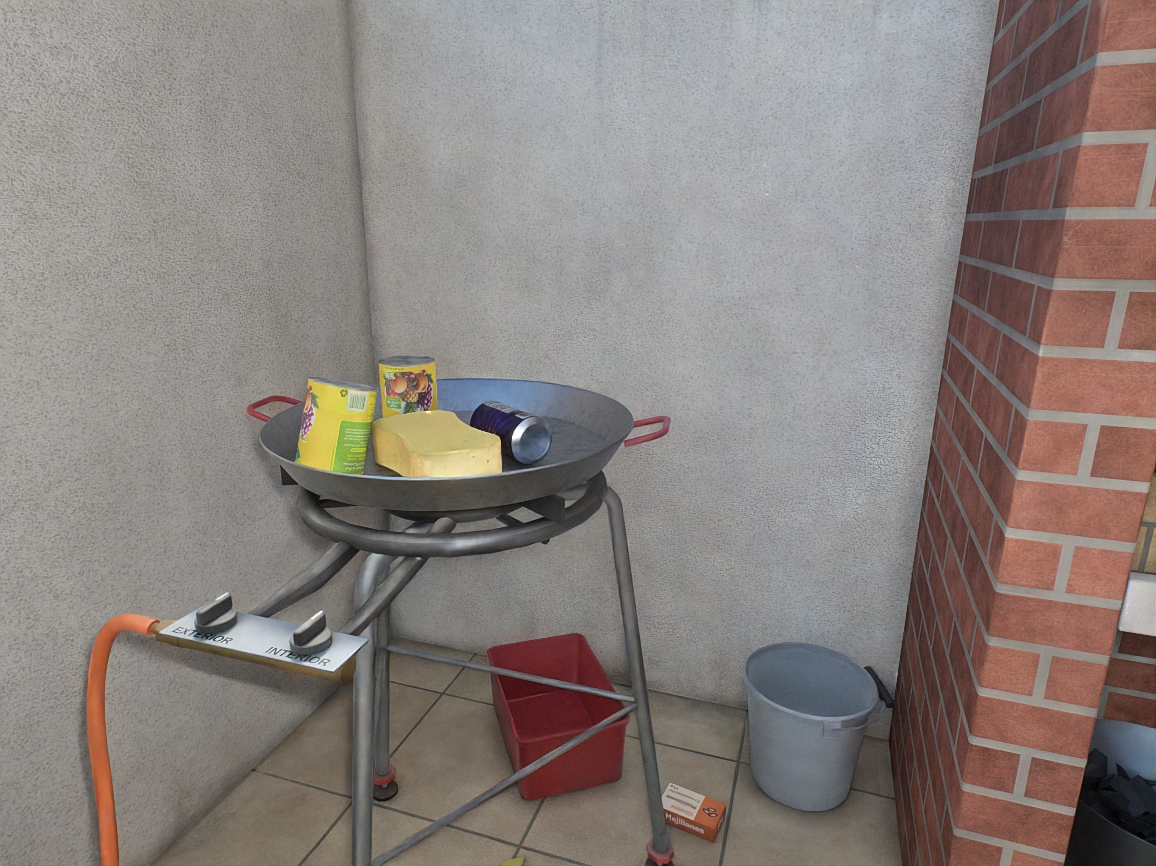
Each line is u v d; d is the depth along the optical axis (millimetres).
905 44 1208
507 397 1143
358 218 1590
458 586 1787
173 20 1121
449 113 1485
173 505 1201
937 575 1158
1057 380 736
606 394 1534
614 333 1493
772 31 1264
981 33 1173
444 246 1564
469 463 798
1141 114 662
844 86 1251
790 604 1524
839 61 1244
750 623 1564
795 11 1246
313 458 807
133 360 1107
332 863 1232
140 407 1126
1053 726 826
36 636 1010
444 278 1584
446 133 1498
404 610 1861
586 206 1444
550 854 1250
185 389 1201
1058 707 819
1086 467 748
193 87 1164
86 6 995
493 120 1460
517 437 872
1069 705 814
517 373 1587
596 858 1243
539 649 1633
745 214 1354
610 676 1713
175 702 1246
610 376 1520
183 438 1207
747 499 1494
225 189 1241
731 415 1460
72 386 1022
